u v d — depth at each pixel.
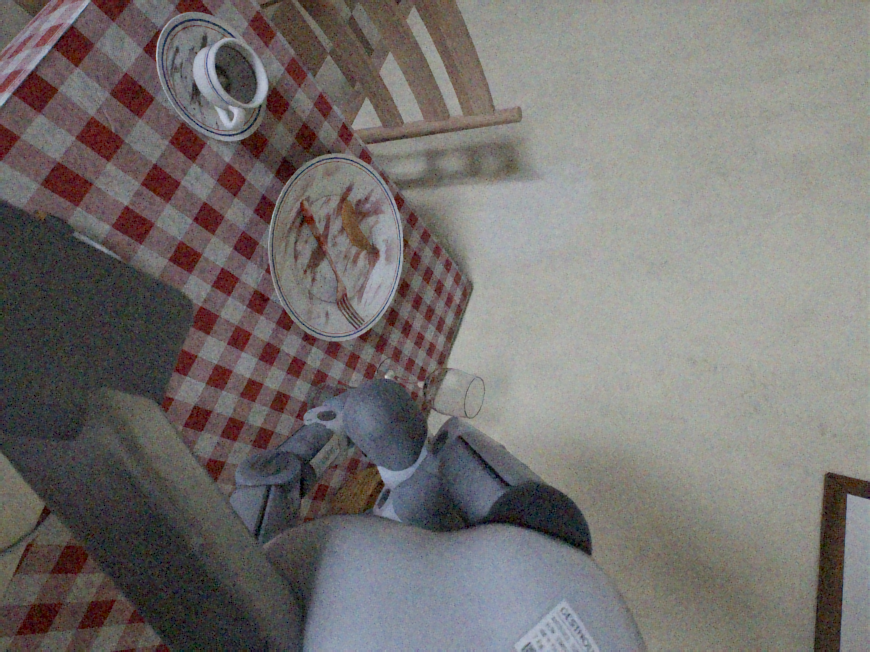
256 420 0.579
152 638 0.500
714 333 0.782
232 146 0.506
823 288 0.743
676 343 0.801
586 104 1.146
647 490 0.722
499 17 1.479
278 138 0.554
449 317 0.956
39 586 0.406
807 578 0.601
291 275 0.579
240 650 0.050
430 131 0.946
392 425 0.124
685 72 1.059
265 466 0.133
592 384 0.831
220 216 0.505
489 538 0.070
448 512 0.136
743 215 0.852
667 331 0.817
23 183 0.363
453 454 0.115
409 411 0.129
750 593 0.618
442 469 0.119
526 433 0.843
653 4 1.204
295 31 1.423
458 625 0.058
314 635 0.055
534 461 0.814
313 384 0.654
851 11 0.946
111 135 0.409
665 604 0.651
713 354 0.769
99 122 0.400
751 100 0.953
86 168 0.396
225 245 0.514
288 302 0.572
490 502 0.088
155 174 0.443
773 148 0.886
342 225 0.655
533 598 0.061
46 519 0.400
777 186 0.849
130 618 0.477
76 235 0.391
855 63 0.892
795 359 0.716
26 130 0.360
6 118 0.350
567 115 1.157
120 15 0.403
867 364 0.675
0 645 0.388
